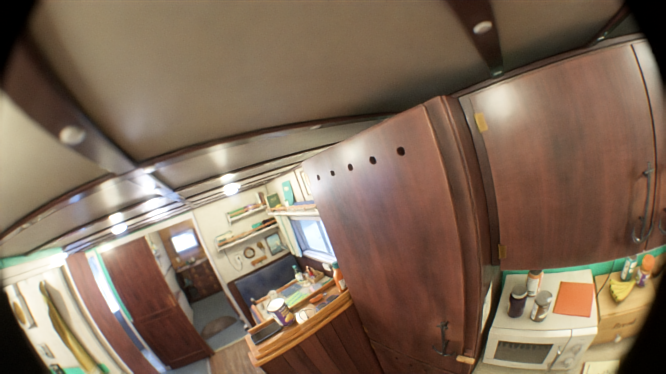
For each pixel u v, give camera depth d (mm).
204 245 2031
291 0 104
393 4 131
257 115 311
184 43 98
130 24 51
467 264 369
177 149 286
